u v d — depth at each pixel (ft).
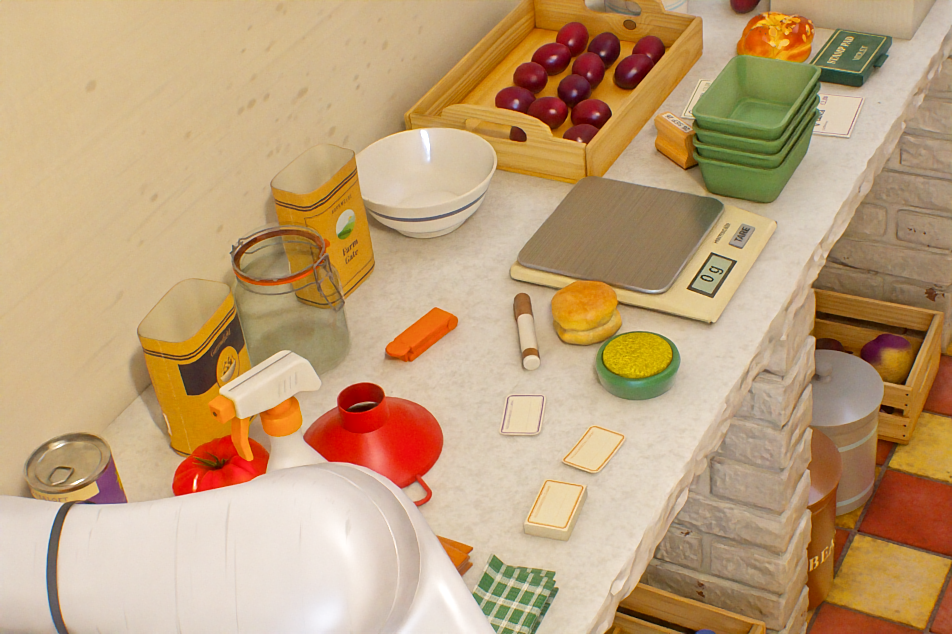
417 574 2.404
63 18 4.623
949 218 8.421
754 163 5.712
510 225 5.903
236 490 2.280
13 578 2.381
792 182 5.935
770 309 5.342
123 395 5.251
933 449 8.393
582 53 6.857
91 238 4.940
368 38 6.112
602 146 6.020
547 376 5.181
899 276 8.808
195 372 4.792
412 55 6.435
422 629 2.441
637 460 4.822
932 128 8.122
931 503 8.086
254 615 2.237
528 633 4.274
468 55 6.605
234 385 4.115
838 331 9.027
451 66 6.742
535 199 6.024
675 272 5.398
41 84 4.602
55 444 4.609
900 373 8.620
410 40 6.395
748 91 6.052
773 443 6.218
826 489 7.172
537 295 5.537
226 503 2.270
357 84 6.114
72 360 4.985
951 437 8.452
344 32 5.955
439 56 6.632
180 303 4.991
